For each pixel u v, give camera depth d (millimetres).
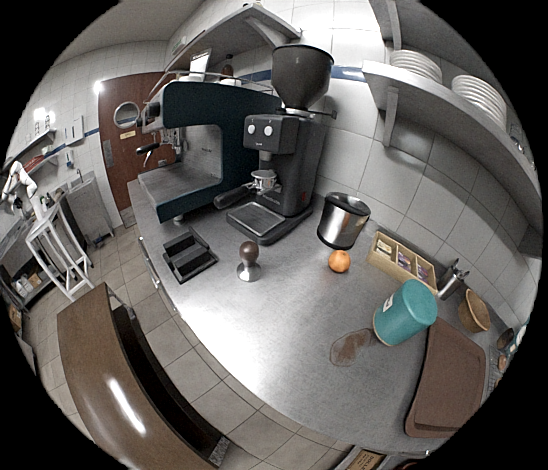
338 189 564
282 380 181
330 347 229
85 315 385
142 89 900
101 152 1029
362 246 476
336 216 399
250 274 338
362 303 307
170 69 500
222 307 282
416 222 395
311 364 204
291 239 470
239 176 540
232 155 469
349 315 284
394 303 195
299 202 491
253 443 316
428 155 280
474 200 192
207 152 538
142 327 809
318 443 296
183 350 778
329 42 255
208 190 468
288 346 232
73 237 739
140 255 1359
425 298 166
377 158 412
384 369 173
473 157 143
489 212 144
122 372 285
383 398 122
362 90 319
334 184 566
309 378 183
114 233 1537
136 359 512
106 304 509
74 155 692
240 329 251
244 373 186
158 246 383
